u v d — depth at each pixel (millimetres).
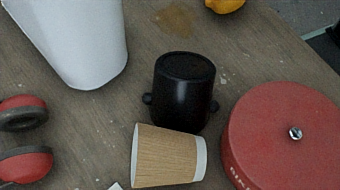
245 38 728
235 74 688
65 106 646
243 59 704
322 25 1682
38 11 467
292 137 523
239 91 672
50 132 622
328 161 524
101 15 503
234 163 532
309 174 514
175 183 546
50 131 623
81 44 529
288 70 696
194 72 572
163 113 595
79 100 652
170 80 557
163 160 517
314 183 509
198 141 550
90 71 603
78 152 608
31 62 685
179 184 589
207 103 595
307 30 1666
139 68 687
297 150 529
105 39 556
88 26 502
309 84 684
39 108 577
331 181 511
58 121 632
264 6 768
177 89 559
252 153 526
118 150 612
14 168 524
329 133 544
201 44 717
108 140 619
